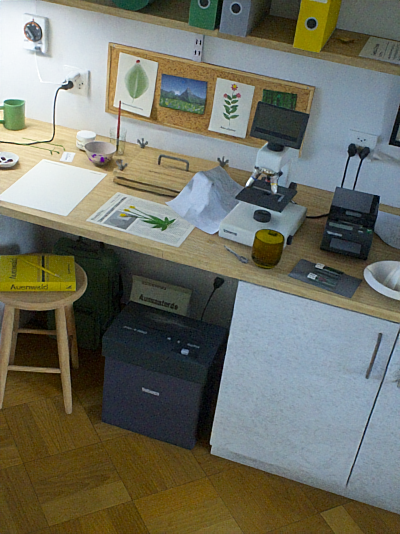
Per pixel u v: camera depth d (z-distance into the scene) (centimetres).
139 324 231.5
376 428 206.7
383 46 197.2
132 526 212.1
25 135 243.3
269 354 204.7
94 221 201.9
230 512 220.4
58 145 235.7
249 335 203.4
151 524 213.4
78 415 245.9
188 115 236.6
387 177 228.5
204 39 223.6
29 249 266.7
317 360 200.8
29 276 223.1
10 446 231.3
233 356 208.9
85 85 242.5
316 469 221.6
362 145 224.8
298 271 192.7
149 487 224.5
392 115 218.4
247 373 210.6
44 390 253.8
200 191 215.0
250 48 220.8
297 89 221.7
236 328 203.5
